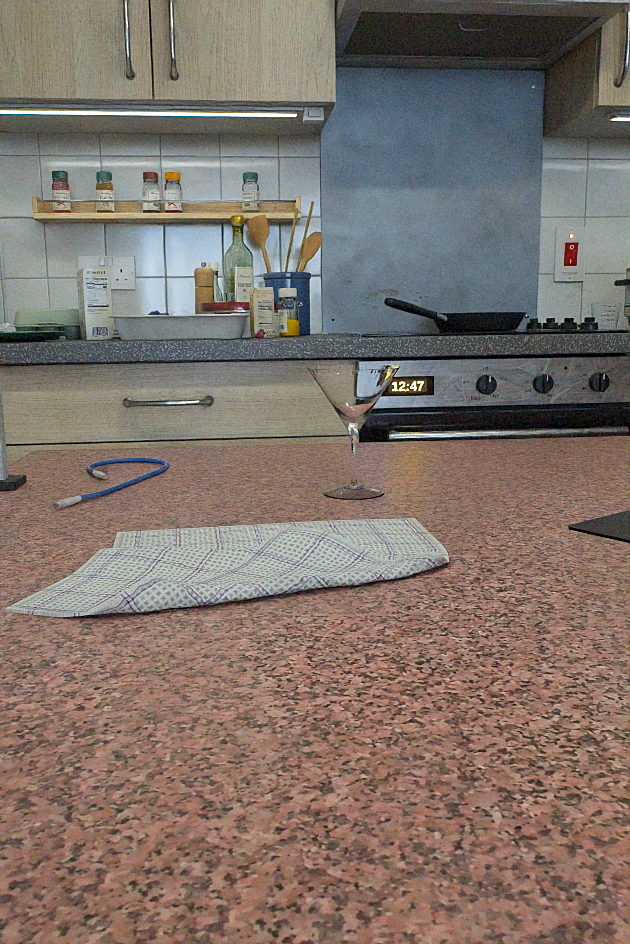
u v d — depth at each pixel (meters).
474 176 2.213
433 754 0.434
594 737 0.449
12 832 0.372
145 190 2.074
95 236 2.139
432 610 0.650
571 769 0.418
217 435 1.686
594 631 0.602
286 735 0.456
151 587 0.653
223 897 0.328
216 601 0.663
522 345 1.682
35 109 1.812
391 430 1.700
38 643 0.594
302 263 2.083
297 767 0.423
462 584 0.713
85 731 0.464
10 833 0.372
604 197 2.260
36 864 0.350
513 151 2.212
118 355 1.601
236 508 1.020
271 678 0.530
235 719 0.476
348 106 2.148
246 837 0.366
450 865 0.345
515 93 2.187
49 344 1.585
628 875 0.338
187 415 1.673
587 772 0.415
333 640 0.592
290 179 2.165
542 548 0.822
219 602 0.665
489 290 2.270
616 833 0.365
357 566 0.750
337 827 0.373
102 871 0.345
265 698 0.502
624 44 1.882
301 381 1.685
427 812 0.383
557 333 1.738
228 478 1.218
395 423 1.699
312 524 0.921
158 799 0.397
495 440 1.565
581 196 2.253
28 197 2.106
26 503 1.066
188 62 1.791
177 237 2.161
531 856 0.351
